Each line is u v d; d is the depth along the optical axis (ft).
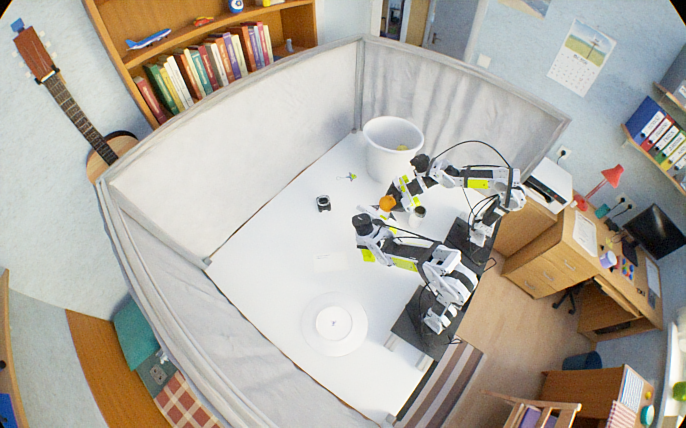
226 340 1.485
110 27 1.361
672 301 1.948
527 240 4.628
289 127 3.230
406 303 2.884
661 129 1.487
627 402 1.413
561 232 3.415
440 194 3.864
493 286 5.244
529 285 4.688
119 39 1.545
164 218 2.234
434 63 2.788
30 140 1.200
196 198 2.503
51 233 1.850
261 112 2.610
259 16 2.824
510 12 2.681
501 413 3.513
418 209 3.375
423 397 3.933
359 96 4.008
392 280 3.061
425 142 3.980
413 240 3.387
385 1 9.413
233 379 1.041
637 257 2.919
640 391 1.414
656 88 1.446
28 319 1.401
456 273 1.612
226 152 2.540
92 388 1.740
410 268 1.868
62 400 1.163
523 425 2.316
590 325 3.892
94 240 2.570
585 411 1.988
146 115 1.948
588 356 3.422
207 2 2.081
